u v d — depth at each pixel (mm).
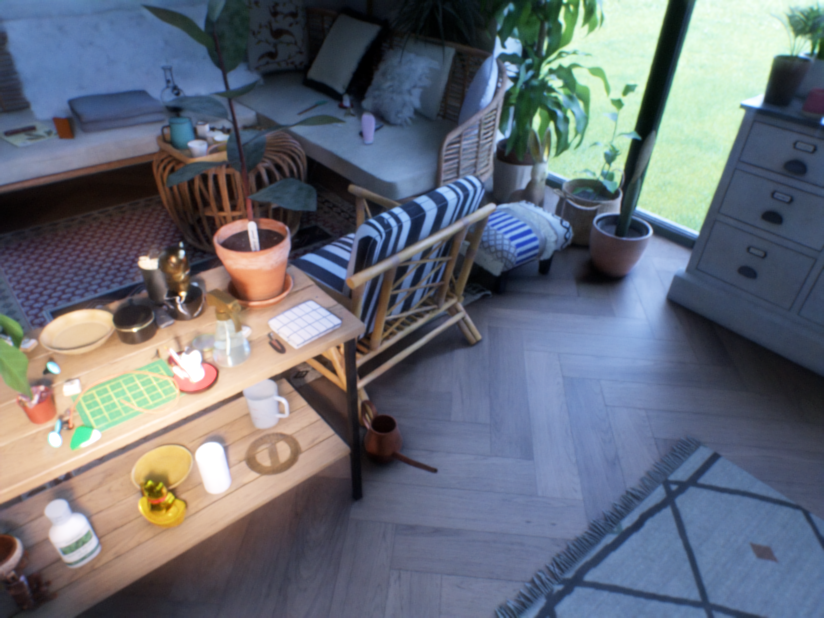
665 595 1508
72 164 2683
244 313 1342
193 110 1135
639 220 2740
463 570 1550
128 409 1086
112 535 1358
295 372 2142
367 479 1777
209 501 1441
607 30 8172
